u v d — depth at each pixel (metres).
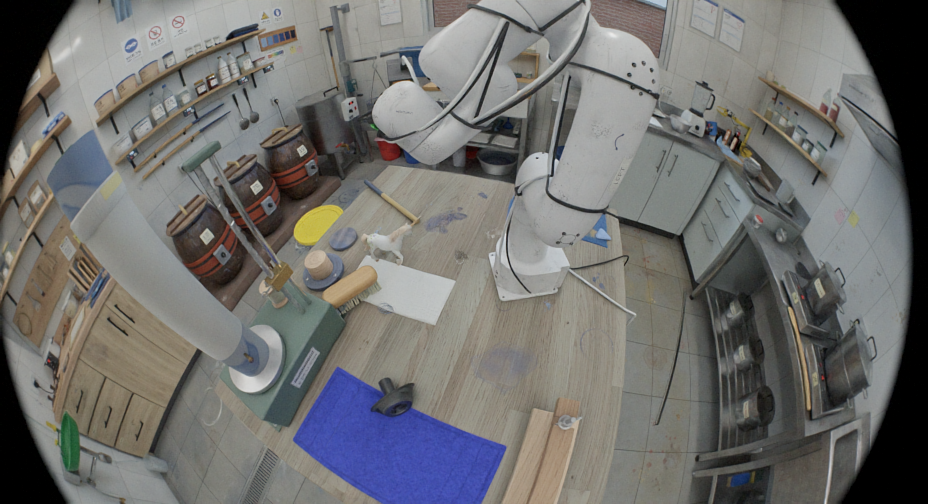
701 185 1.233
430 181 0.823
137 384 0.613
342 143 2.120
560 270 0.478
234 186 1.345
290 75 1.787
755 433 0.520
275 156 1.652
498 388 0.413
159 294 0.163
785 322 0.444
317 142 2.026
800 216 0.603
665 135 1.143
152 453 0.576
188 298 0.204
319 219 1.407
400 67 0.332
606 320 0.480
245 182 1.390
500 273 0.521
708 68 0.976
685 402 0.912
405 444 0.352
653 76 0.147
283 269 0.354
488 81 0.233
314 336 0.408
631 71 0.148
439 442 0.354
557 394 0.396
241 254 1.555
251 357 0.290
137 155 0.753
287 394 0.351
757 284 0.975
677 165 1.245
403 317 0.513
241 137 1.588
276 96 1.725
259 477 0.758
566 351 0.447
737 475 0.392
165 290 0.170
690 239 1.441
